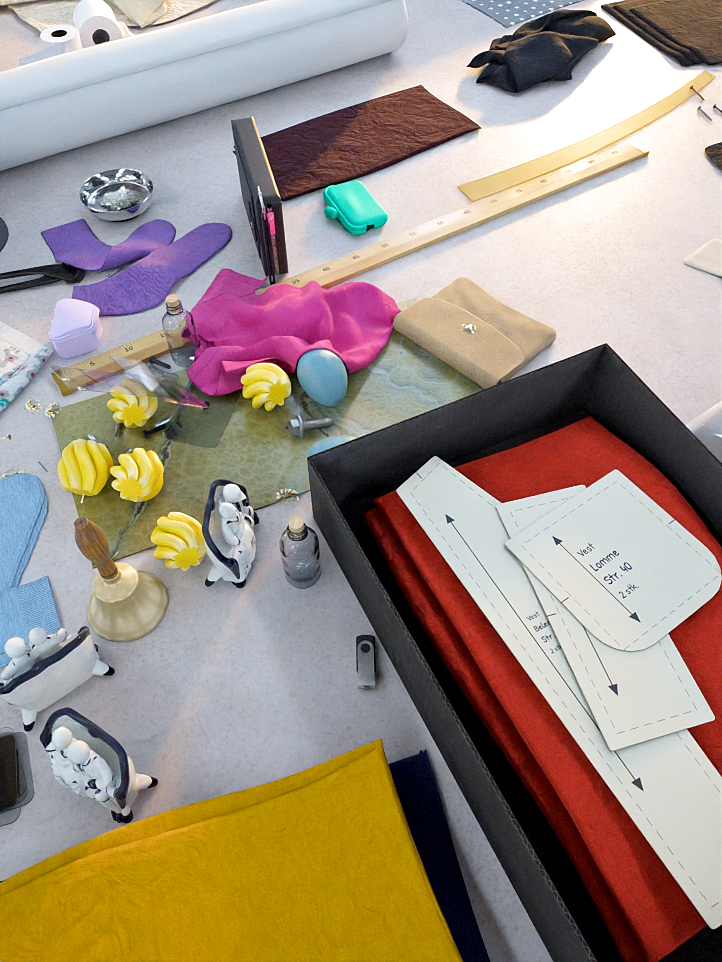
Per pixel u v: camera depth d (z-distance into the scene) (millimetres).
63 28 1427
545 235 1179
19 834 689
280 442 944
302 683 769
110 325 1069
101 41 1500
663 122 1361
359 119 1360
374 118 1362
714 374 1009
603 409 936
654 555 772
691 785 645
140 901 598
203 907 596
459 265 1139
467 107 1394
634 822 629
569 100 1406
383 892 606
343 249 1162
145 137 1343
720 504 806
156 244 1155
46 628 800
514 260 1145
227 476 914
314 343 996
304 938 585
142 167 1290
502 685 709
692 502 847
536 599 746
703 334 1052
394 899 604
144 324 1070
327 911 596
